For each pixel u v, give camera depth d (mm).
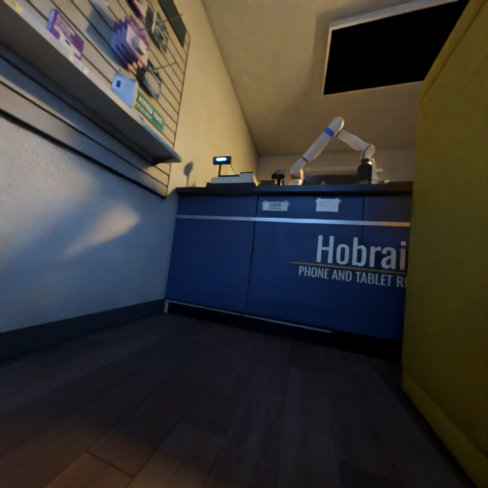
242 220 1178
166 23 1080
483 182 418
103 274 873
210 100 1637
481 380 375
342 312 968
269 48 1656
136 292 1060
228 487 327
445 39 1426
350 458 403
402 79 1742
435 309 533
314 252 1038
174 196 1296
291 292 1049
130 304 1029
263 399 552
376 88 1848
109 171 860
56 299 711
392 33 1425
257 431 444
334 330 973
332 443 434
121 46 808
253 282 1116
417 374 586
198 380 606
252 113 2388
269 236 1119
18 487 297
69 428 401
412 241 700
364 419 518
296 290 1043
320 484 347
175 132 1226
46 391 494
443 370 479
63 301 733
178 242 1293
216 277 1186
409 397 616
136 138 904
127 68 870
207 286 1196
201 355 766
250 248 1144
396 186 927
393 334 898
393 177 2692
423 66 1620
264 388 602
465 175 473
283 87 1999
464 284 441
